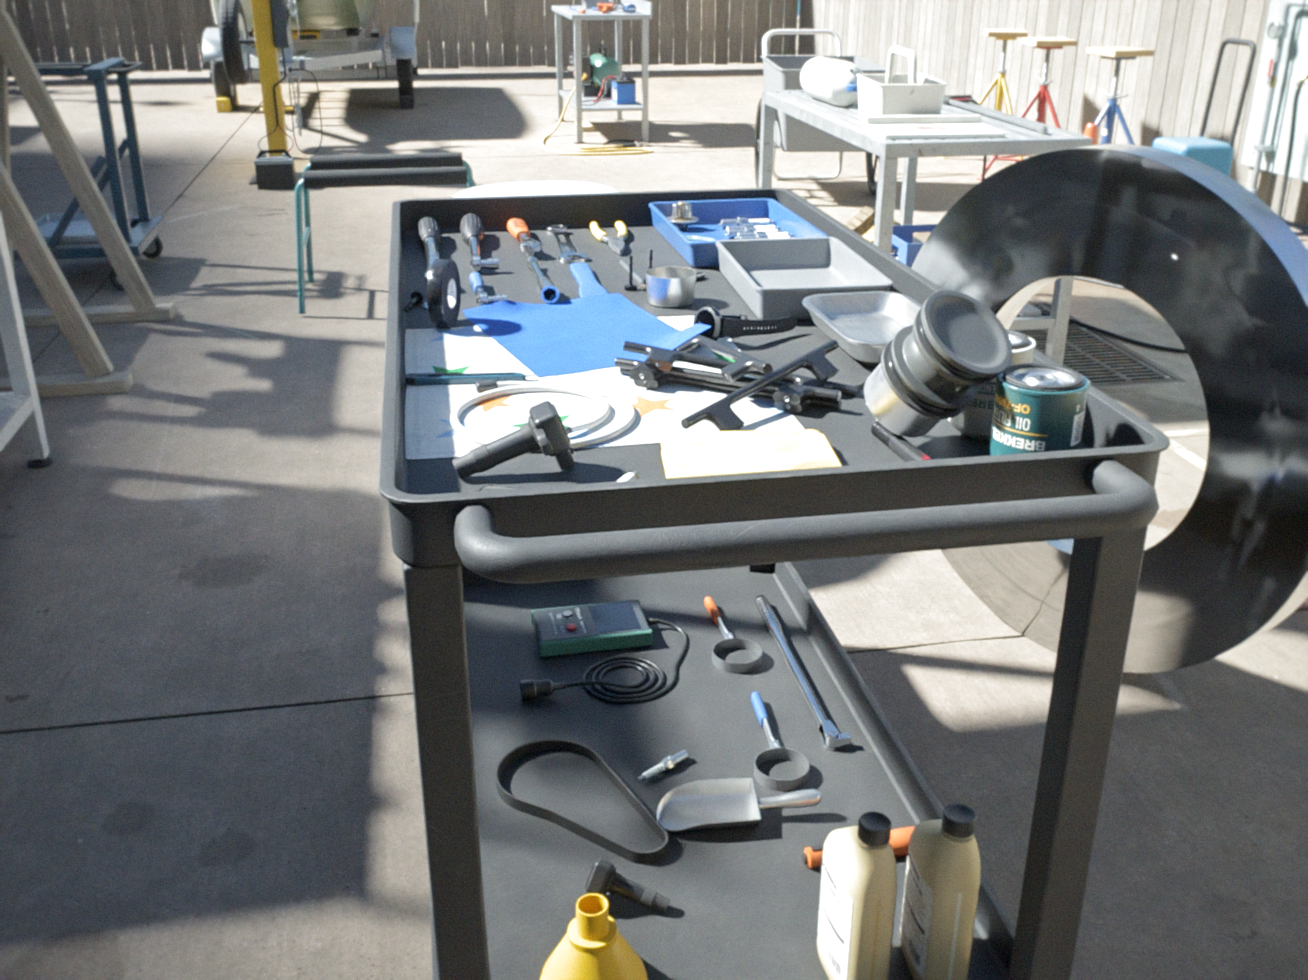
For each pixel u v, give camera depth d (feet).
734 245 5.861
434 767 3.427
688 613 7.228
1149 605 7.205
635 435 3.949
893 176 11.244
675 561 2.923
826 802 5.647
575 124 29.897
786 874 5.211
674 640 6.949
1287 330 6.167
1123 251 6.823
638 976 4.598
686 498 3.220
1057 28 25.924
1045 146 11.389
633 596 7.414
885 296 5.054
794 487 3.264
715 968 4.734
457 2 41.018
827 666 6.696
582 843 5.387
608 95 29.238
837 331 4.559
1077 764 3.837
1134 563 3.581
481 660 6.751
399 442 3.788
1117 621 3.651
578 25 26.534
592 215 6.826
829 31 23.569
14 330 10.120
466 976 3.732
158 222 17.041
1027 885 4.144
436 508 3.107
